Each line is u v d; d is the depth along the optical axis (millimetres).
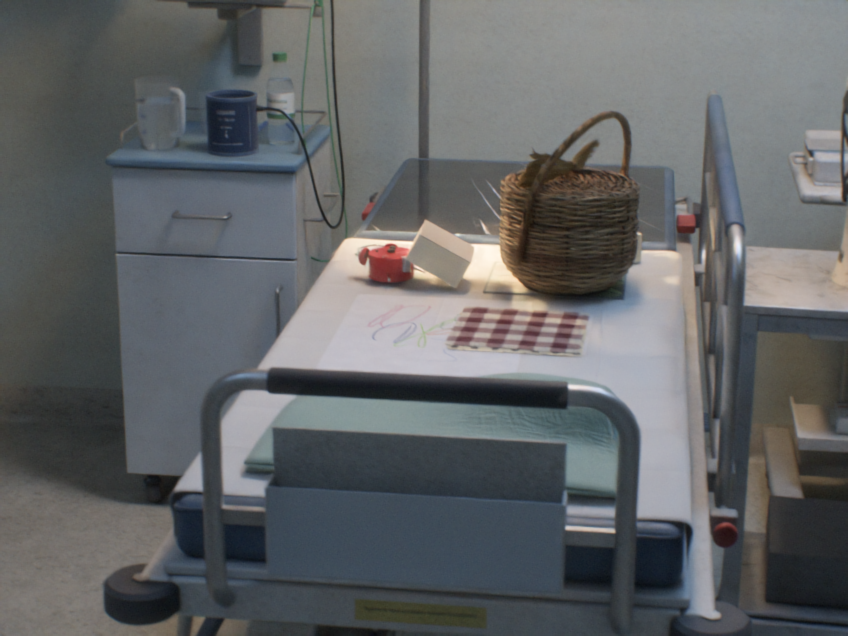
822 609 3101
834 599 3101
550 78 4115
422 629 2050
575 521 2019
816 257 3190
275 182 3755
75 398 4542
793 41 4012
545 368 2531
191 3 3862
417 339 2656
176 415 3959
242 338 3878
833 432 3835
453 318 2759
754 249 3242
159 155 3795
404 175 3736
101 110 4292
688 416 2611
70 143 4329
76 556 3791
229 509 1985
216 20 4182
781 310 2896
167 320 3889
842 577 3085
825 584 3095
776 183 4120
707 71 4060
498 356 2580
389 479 1961
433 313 2784
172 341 3903
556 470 1930
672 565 2005
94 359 4503
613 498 2078
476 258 3101
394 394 1903
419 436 1940
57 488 4149
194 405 3945
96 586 3652
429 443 1941
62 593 3620
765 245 4170
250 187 3766
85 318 4471
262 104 4231
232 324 3871
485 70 4131
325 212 3909
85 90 4281
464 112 4169
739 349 2289
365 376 1909
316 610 2062
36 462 4304
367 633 2911
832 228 4135
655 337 2666
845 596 3095
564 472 1929
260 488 2101
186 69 4230
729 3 4005
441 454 1943
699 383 2755
